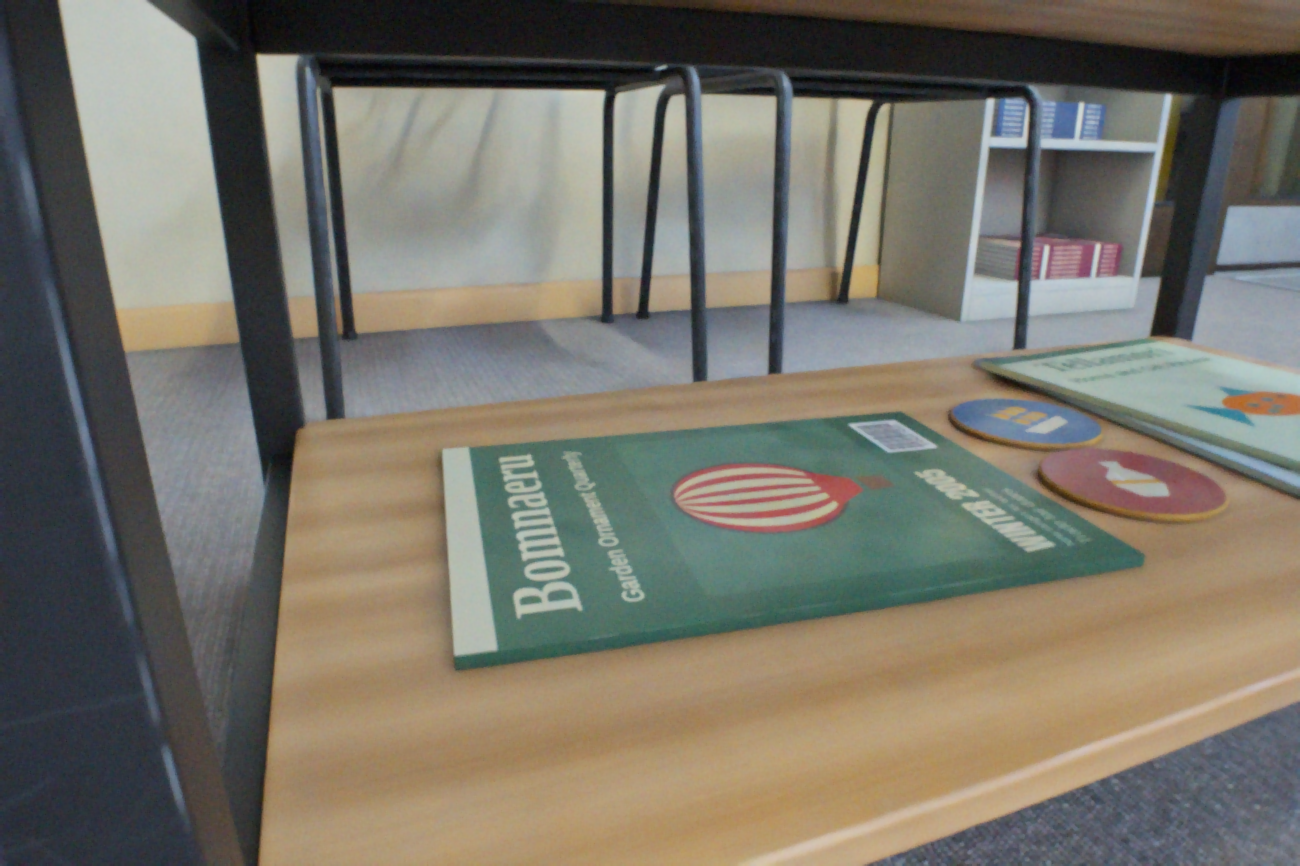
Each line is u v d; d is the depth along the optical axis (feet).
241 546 2.303
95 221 0.400
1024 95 4.084
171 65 4.127
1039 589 1.115
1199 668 0.941
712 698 0.896
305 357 4.315
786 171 3.583
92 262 0.389
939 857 1.305
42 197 0.330
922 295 5.588
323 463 1.536
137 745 0.411
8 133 0.313
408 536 1.257
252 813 0.796
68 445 0.356
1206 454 1.578
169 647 0.445
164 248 4.388
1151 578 1.142
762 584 1.090
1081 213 6.052
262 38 1.487
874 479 1.429
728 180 5.431
